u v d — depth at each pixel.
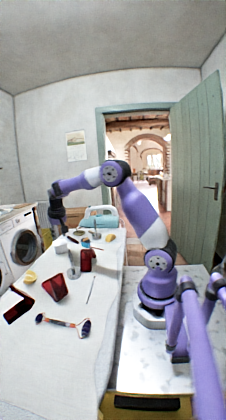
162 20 0.893
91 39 1.139
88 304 0.377
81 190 2.313
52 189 0.460
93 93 1.889
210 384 0.053
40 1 0.621
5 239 1.343
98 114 1.958
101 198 2.312
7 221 1.385
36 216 1.861
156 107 1.844
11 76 1.489
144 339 0.326
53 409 0.141
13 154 2.158
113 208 0.942
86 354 0.243
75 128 2.061
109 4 0.738
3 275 1.212
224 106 1.328
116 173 0.324
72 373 0.204
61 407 0.146
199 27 0.911
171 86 1.741
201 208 1.459
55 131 2.101
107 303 0.377
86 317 0.335
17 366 0.204
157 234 0.321
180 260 1.896
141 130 6.433
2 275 1.204
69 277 0.476
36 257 1.837
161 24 0.943
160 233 0.323
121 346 0.313
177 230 2.086
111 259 0.589
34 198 2.446
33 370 0.202
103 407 0.463
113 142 6.728
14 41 0.954
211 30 0.916
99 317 0.334
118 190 0.344
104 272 0.513
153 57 1.468
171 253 0.319
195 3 0.663
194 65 1.551
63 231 0.486
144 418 0.403
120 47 1.292
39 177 2.332
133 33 1.080
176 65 1.600
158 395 0.201
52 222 0.536
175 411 0.412
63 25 0.907
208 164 1.262
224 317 0.340
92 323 0.318
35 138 2.160
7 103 1.886
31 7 0.653
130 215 0.335
